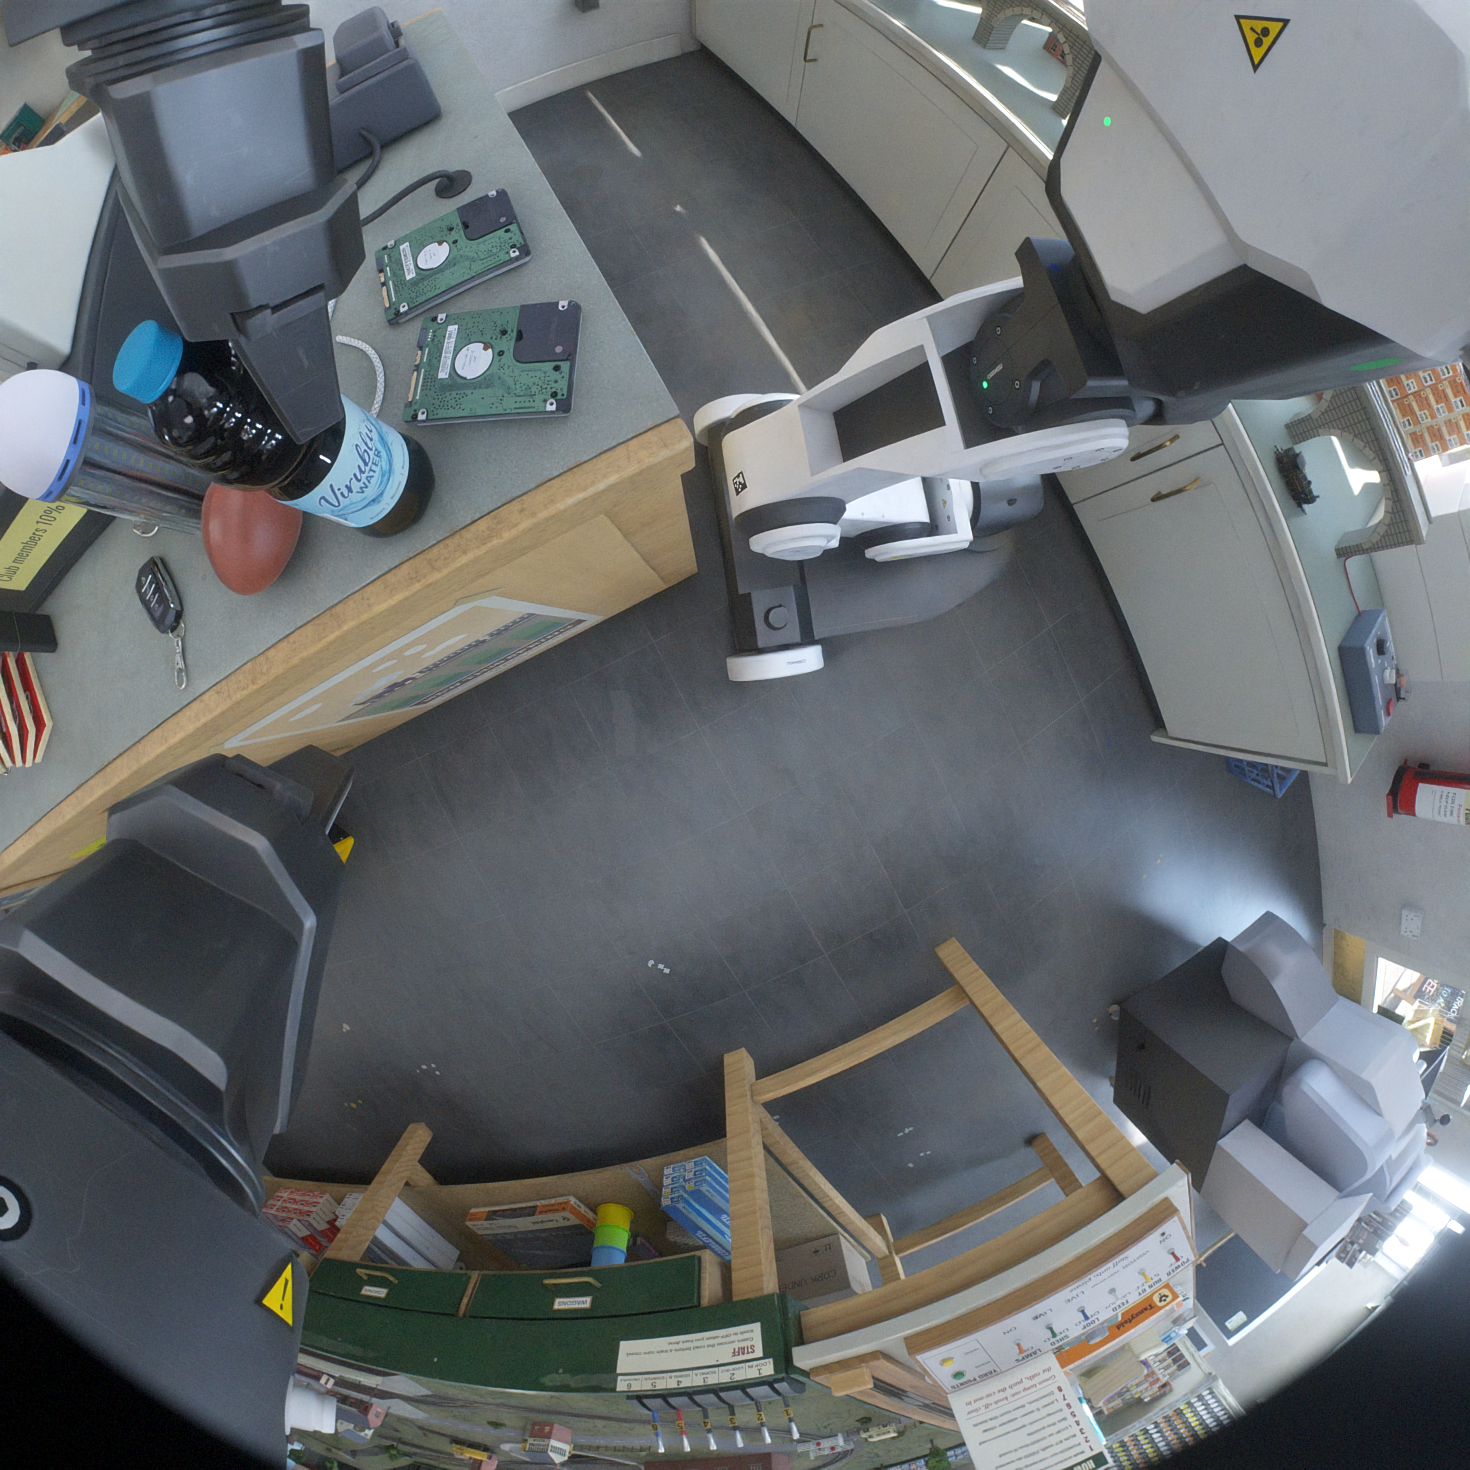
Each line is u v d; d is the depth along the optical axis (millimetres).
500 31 1095
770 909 1067
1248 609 702
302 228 82
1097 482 1004
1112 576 1076
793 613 953
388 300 267
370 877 1063
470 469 258
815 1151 940
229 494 197
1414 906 567
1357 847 849
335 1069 951
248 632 245
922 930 1054
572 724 1128
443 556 251
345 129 259
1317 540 562
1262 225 107
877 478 528
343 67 221
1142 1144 864
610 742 1123
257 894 70
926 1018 864
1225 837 1061
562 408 254
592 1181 759
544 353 257
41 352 145
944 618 1163
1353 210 68
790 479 555
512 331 260
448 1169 900
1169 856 1061
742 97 1411
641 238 1309
